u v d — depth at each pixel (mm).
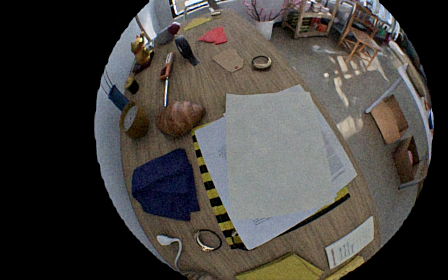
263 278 159
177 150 265
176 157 260
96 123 124
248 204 242
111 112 248
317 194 254
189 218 220
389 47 2306
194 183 247
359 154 1071
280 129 307
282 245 211
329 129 315
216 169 268
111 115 247
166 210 206
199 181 257
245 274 163
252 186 258
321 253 197
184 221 217
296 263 180
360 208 239
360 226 213
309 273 161
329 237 215
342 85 1374
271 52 413
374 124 1204
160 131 293
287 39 1650
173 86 348
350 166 280
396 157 996
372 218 217
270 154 285
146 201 202
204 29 479
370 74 1531
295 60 1473
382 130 1128
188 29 490
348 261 168
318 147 295
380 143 1121
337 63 1525
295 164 278
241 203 242
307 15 1307
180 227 209
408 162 808
